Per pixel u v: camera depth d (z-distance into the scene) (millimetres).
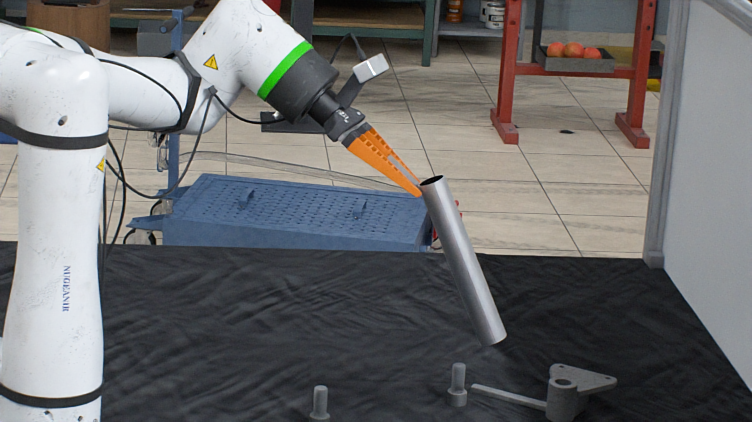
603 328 3044
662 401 2753
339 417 2634
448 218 2415
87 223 2057
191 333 2925
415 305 3105
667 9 9276
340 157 6990
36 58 2023
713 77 3071
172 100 2396
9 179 6480
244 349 2870
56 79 1994
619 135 7541
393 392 2733
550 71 7407
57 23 7095
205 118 2421
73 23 7099
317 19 8609
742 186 2887
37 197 2032
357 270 3265
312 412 2598
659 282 3287
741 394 2796
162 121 2408
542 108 7928
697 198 3148
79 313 2074
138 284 3135
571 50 7370
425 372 2816
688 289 3188
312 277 3216
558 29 9275
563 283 3255
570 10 9247
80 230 2052
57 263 2051
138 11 8573
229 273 3214
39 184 2026
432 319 3043
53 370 2071
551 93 8214
